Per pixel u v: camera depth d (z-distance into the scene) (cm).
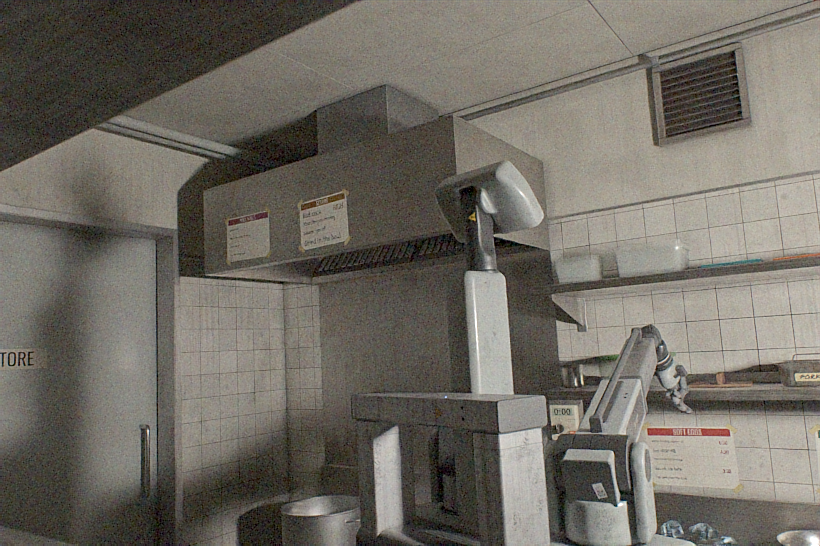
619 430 113.9
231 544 277.0
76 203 238.2
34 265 235.6
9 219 225.3
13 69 34.2
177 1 28.6
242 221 239.5
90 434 245.5
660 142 212.5
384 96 233.9
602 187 226.5
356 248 208.0
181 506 259.0
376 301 283.0
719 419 199.1
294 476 305.9
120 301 261.6
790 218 191.4
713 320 202.0
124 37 31.5
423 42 204.5
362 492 124.0
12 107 39.0
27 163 225.4
